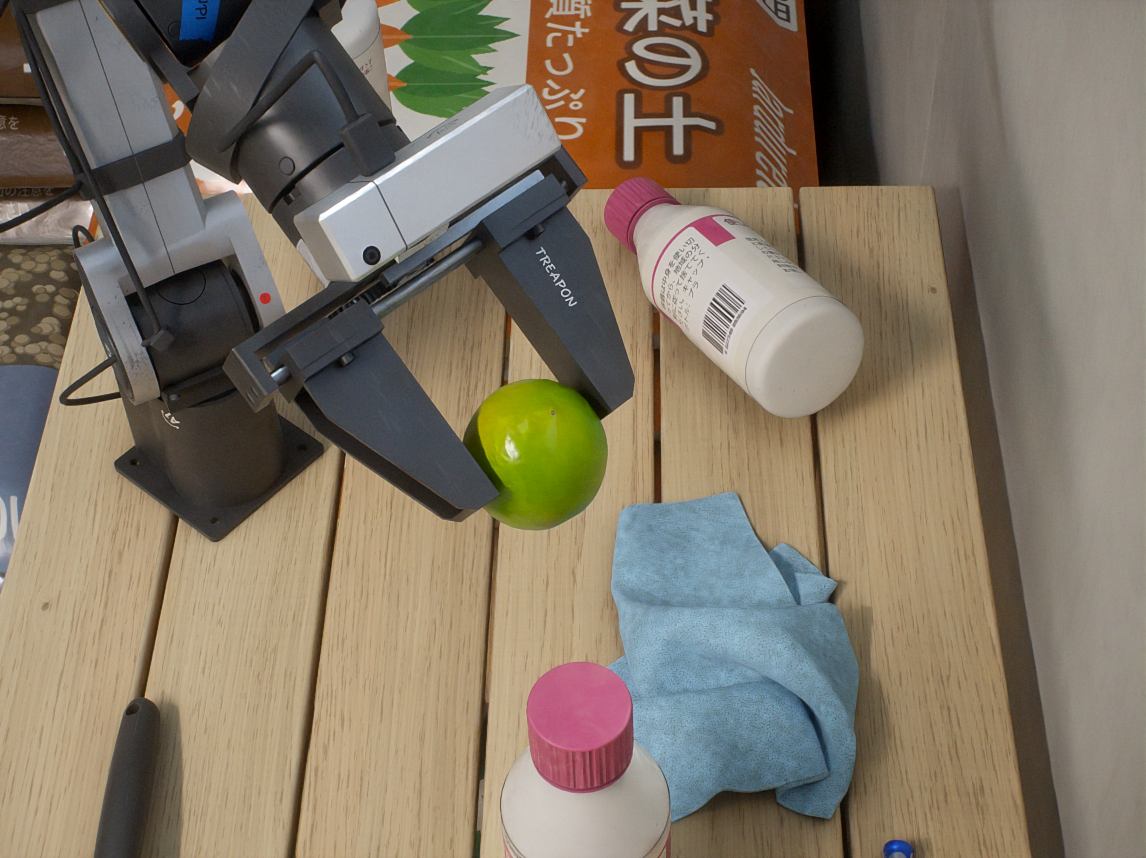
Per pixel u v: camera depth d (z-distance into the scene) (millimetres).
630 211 1218
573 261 716
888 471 1128
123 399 1114
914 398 1164
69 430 1172
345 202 621
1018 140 1108
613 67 1647
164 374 1031
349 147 633
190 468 1099
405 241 632
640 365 1189
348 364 681
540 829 815
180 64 692
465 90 1634
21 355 1882
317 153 680
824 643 1019
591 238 1264
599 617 1068
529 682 1042
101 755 1022
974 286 1261
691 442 1147
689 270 1141
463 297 1233
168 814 998
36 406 1844
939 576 1078
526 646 1057
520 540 1105
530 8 1704
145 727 1009
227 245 1030
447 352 1202
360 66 1090
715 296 1119
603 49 1663
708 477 1130
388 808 995
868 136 1868
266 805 999
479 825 1556
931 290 1222
